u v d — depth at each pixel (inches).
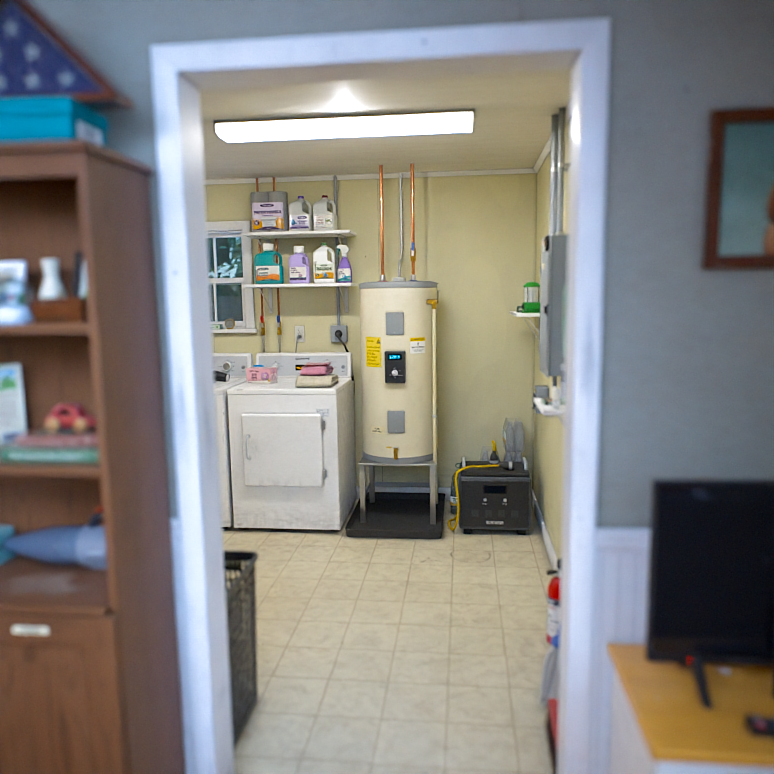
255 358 193.29
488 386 187.01
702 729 54.41
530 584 135.57
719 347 64.17
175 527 72.04
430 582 137.25
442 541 160.00
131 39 66.29
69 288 68.81
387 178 182.28
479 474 162.06
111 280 59.62
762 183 61.39
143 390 65.59
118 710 61.33
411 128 122.64
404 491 193.28
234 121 124.52
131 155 67.88
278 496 166.21
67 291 68.88
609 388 65.83
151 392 67.27
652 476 66.55
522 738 88.64
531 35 61.63
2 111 57.46
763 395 64.33
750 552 58.03
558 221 122.47
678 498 58.08
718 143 60.92
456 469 191.26
